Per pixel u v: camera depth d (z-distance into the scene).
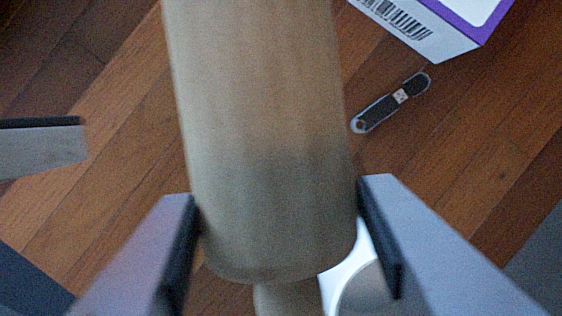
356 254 0.241
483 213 0.326
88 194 0.319
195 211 0.098
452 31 0.257
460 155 0.323
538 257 1.109
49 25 0.313
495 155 0.324
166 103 0.317
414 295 0.069
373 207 0.090
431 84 0.320
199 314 0.325
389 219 0.083
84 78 0.315
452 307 0.060
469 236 0.327
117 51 0.315
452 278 0.066
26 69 0.314
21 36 0.312
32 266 0.831
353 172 0.322
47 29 0.313
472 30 0.249
